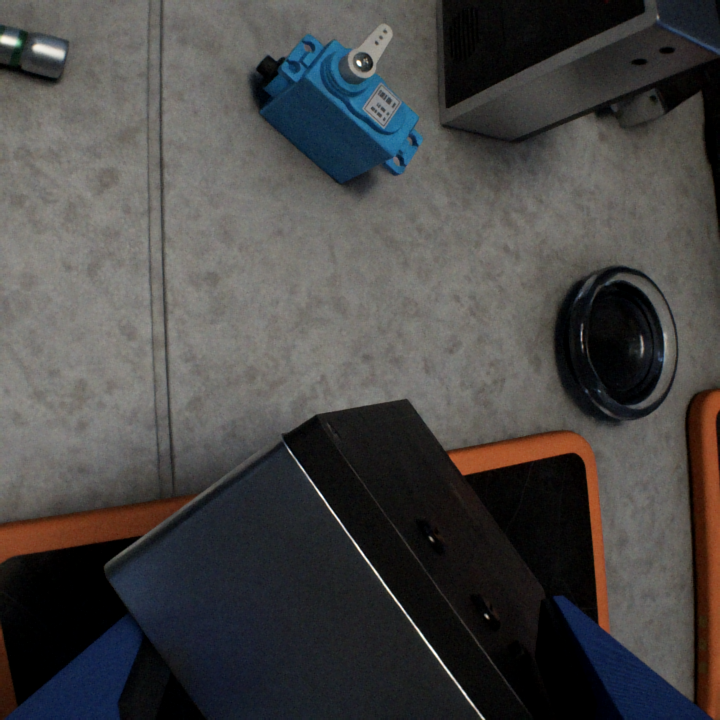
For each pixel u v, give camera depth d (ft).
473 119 1.121
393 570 0.401
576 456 1.165
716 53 0.872
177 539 0.417
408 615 0.398
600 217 1.288
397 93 1.118
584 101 1.042
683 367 1.360
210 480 0.952
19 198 0.868
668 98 1.258
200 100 0.979
